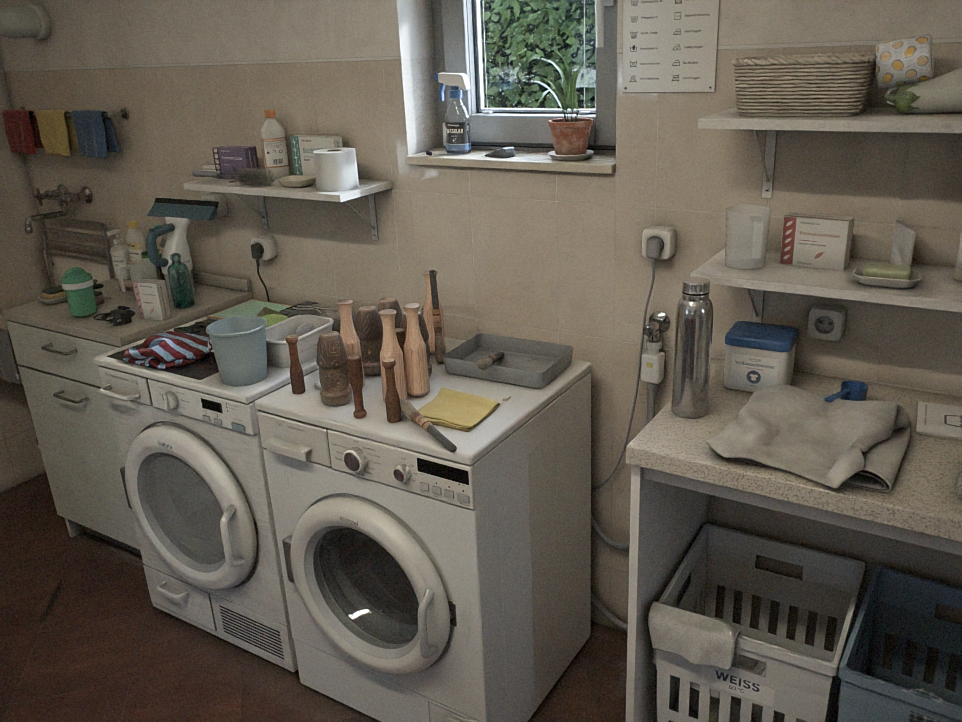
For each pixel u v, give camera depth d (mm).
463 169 2170
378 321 2007
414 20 2180
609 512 2288
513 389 1929
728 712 1777
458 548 1740
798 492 1426
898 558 1899
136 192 2914
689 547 2013
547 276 2143
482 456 1674
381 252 2412
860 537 1930
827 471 1430
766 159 1759
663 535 1815
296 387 1948
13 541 2993
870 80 1524
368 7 2160
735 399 1753
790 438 1557
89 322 2516
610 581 2368
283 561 2090
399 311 2069
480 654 1814
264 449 1980
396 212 2334
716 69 1756
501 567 1820
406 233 2340
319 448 1865
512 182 2106
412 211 2304
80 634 2498
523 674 2012
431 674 1927
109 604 2627
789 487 1431
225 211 2692
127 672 2337
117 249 2926
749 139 1768
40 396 2734
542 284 2159
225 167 2455
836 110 1487
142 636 2477
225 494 2100
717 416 1681
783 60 1492
